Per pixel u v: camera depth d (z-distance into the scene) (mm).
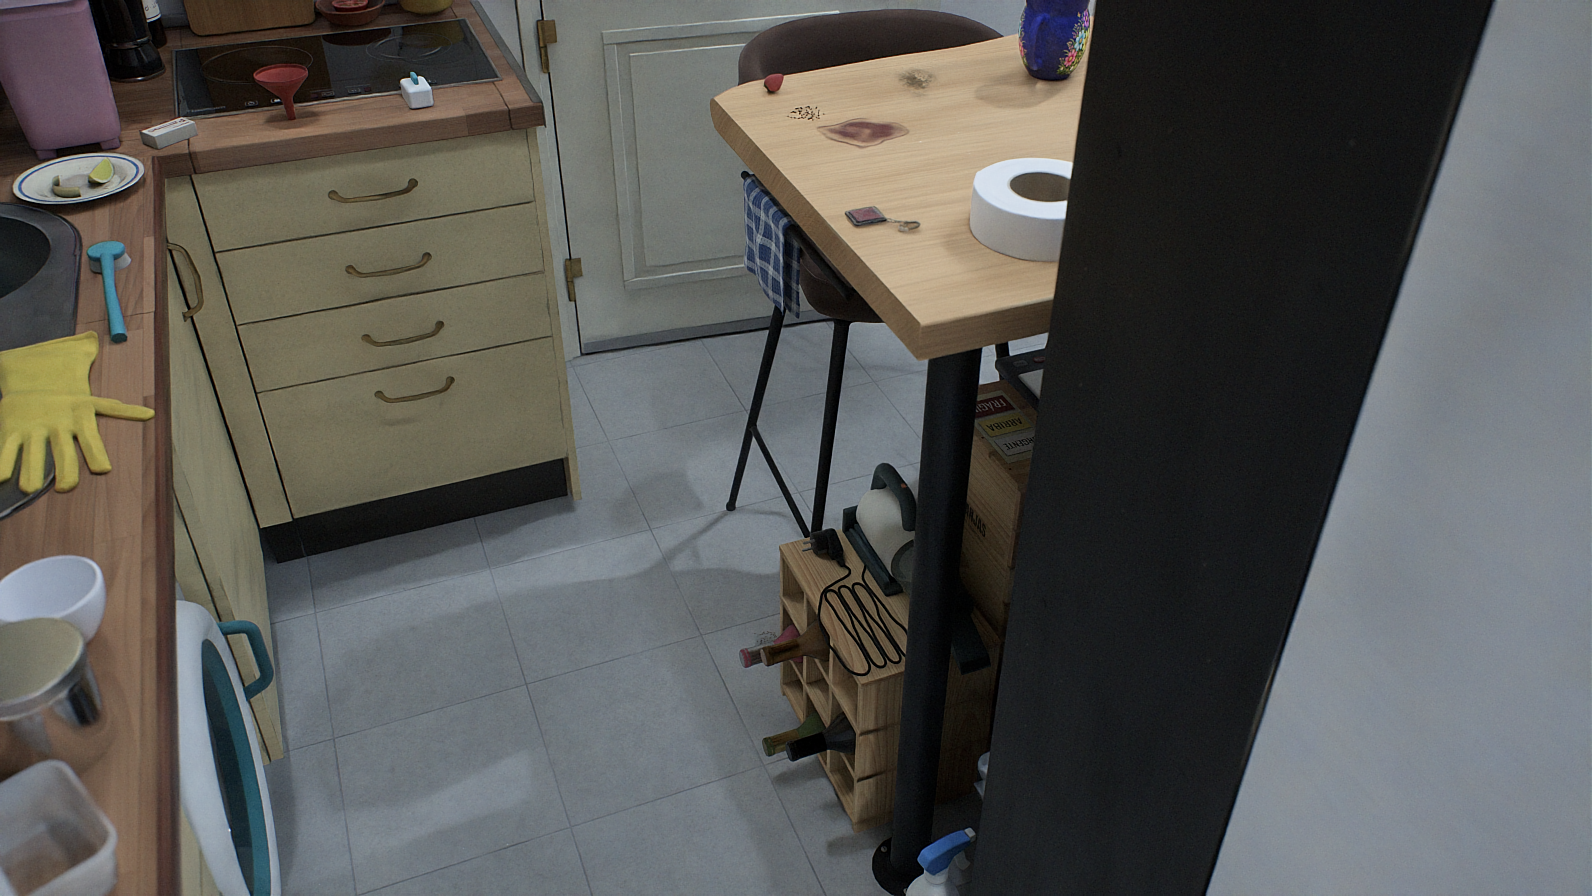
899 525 1975
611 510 2703
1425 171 757
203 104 2115
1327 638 915
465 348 2371
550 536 2634
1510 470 736
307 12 2427
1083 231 1111
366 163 2112
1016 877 1565
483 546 2607
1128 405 1105
